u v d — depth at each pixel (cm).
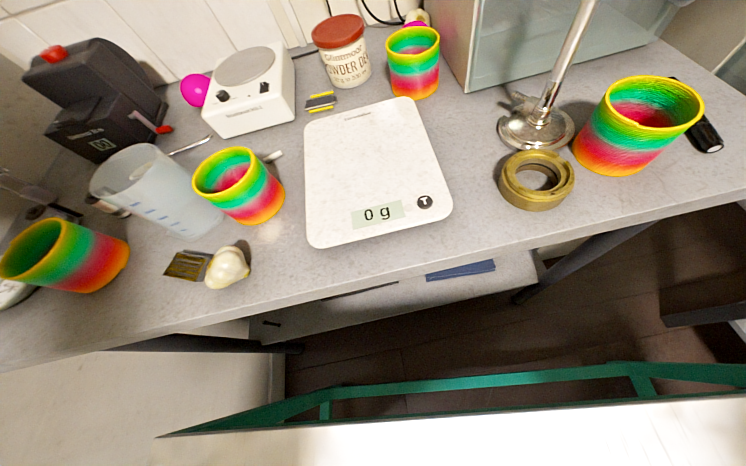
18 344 29.5
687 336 87.6
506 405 86.8
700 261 97.7
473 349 96.2
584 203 26.3
